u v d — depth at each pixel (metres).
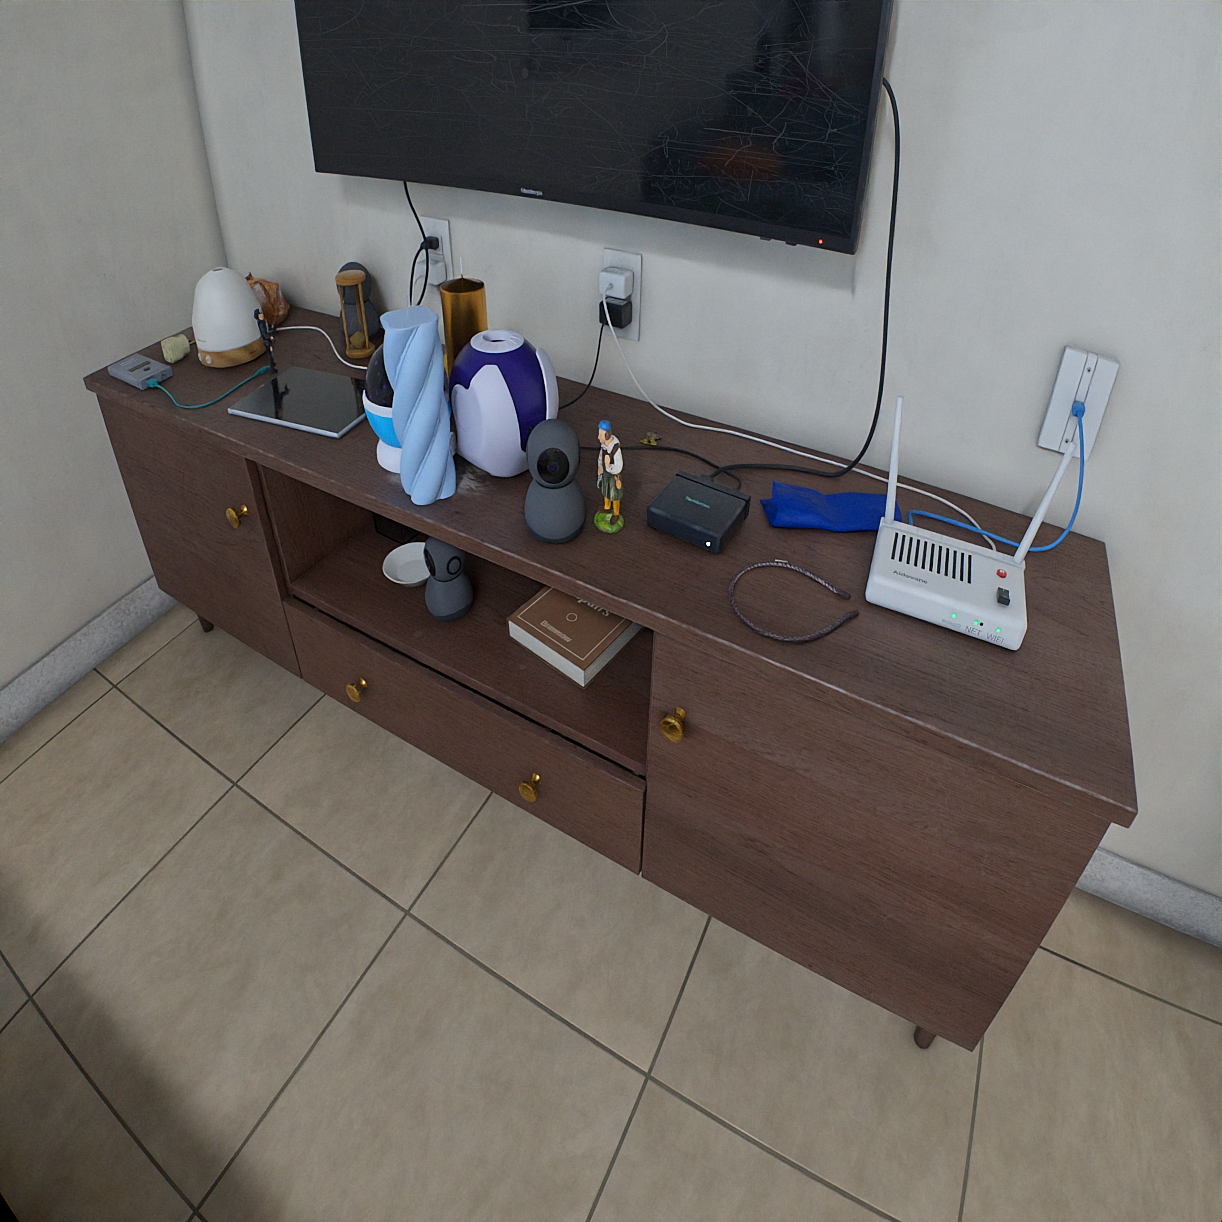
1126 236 0.756
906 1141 0.891
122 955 1.028
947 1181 0.852
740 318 1.044
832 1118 0.916
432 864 1.186
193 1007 0.983
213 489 1.173
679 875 0.990
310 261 1.431
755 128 0.812
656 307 1.102
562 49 0.878
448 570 1.111
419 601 1.194
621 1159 0.878
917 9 0.762
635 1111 0.922
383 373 0.919
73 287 1.259
